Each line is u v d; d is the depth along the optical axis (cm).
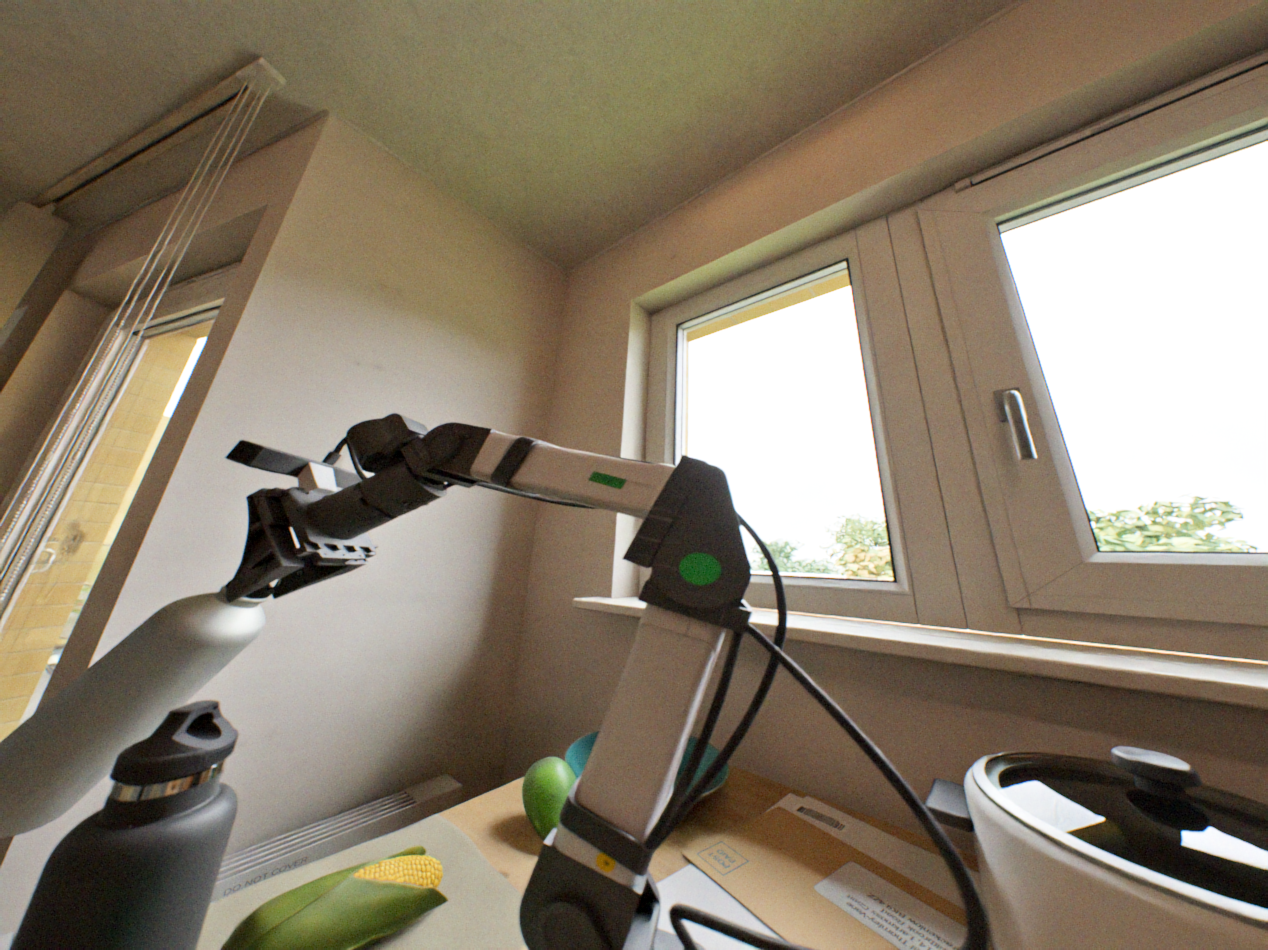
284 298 80.7
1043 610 55.5
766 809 52.1
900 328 77.5
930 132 75.4
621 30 77.4
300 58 83.5
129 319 117.4
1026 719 47.7
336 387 84.7
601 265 132.5
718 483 28.3
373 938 31.5
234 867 58.5
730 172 104.9
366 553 41.4
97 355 117.0
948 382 70.1
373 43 80.6
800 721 61.8
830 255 91.3
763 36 77.6
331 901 31.1
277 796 67.9
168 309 110.8
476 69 84.4
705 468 28.9
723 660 71.6
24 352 114.6
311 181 88.0
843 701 59.2
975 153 72.9
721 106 89.7
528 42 79.6
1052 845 27.0
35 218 115.8
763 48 79.4
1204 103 58.4
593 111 91.6
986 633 58.1
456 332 107.7
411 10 75.5
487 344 114.3
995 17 73.5
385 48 81.3
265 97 84.9
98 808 55.1
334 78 86.8
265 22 77.9
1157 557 50.0
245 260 82.9
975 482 63.9
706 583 26.3
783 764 61.6
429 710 87.2
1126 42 60.4
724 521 27.4
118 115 95.8
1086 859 25.6
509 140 98.6
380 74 85.8
